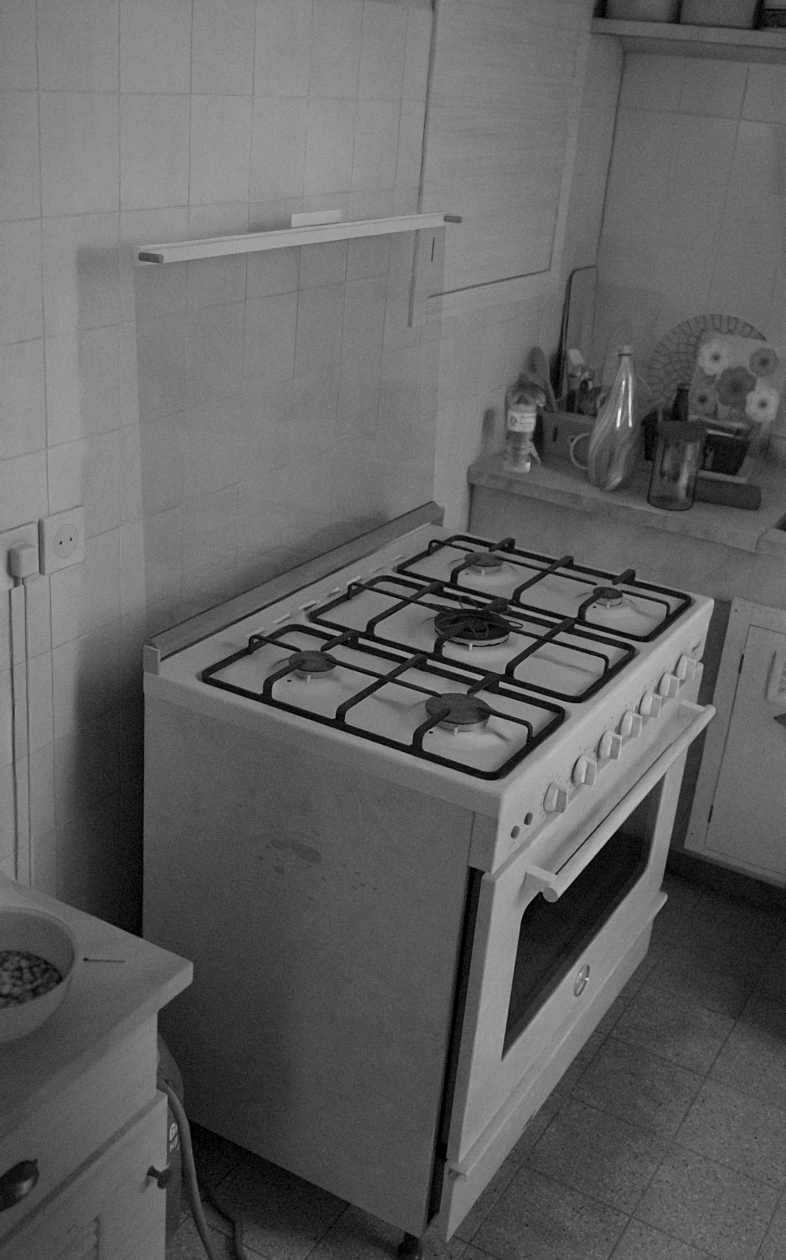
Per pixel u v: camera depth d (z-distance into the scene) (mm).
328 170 2271
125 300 1915
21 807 2016
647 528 2958
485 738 1893
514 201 2905
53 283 1783
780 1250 2263
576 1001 2365
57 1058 1325
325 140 2240
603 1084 2594
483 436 3113
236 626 2172
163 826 2083
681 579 2956
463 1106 1961
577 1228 2269
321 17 2139
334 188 2302
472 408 3020
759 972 2961
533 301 3154
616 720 2126
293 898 1995
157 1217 1627
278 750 1916
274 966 2060
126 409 1981
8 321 1731
